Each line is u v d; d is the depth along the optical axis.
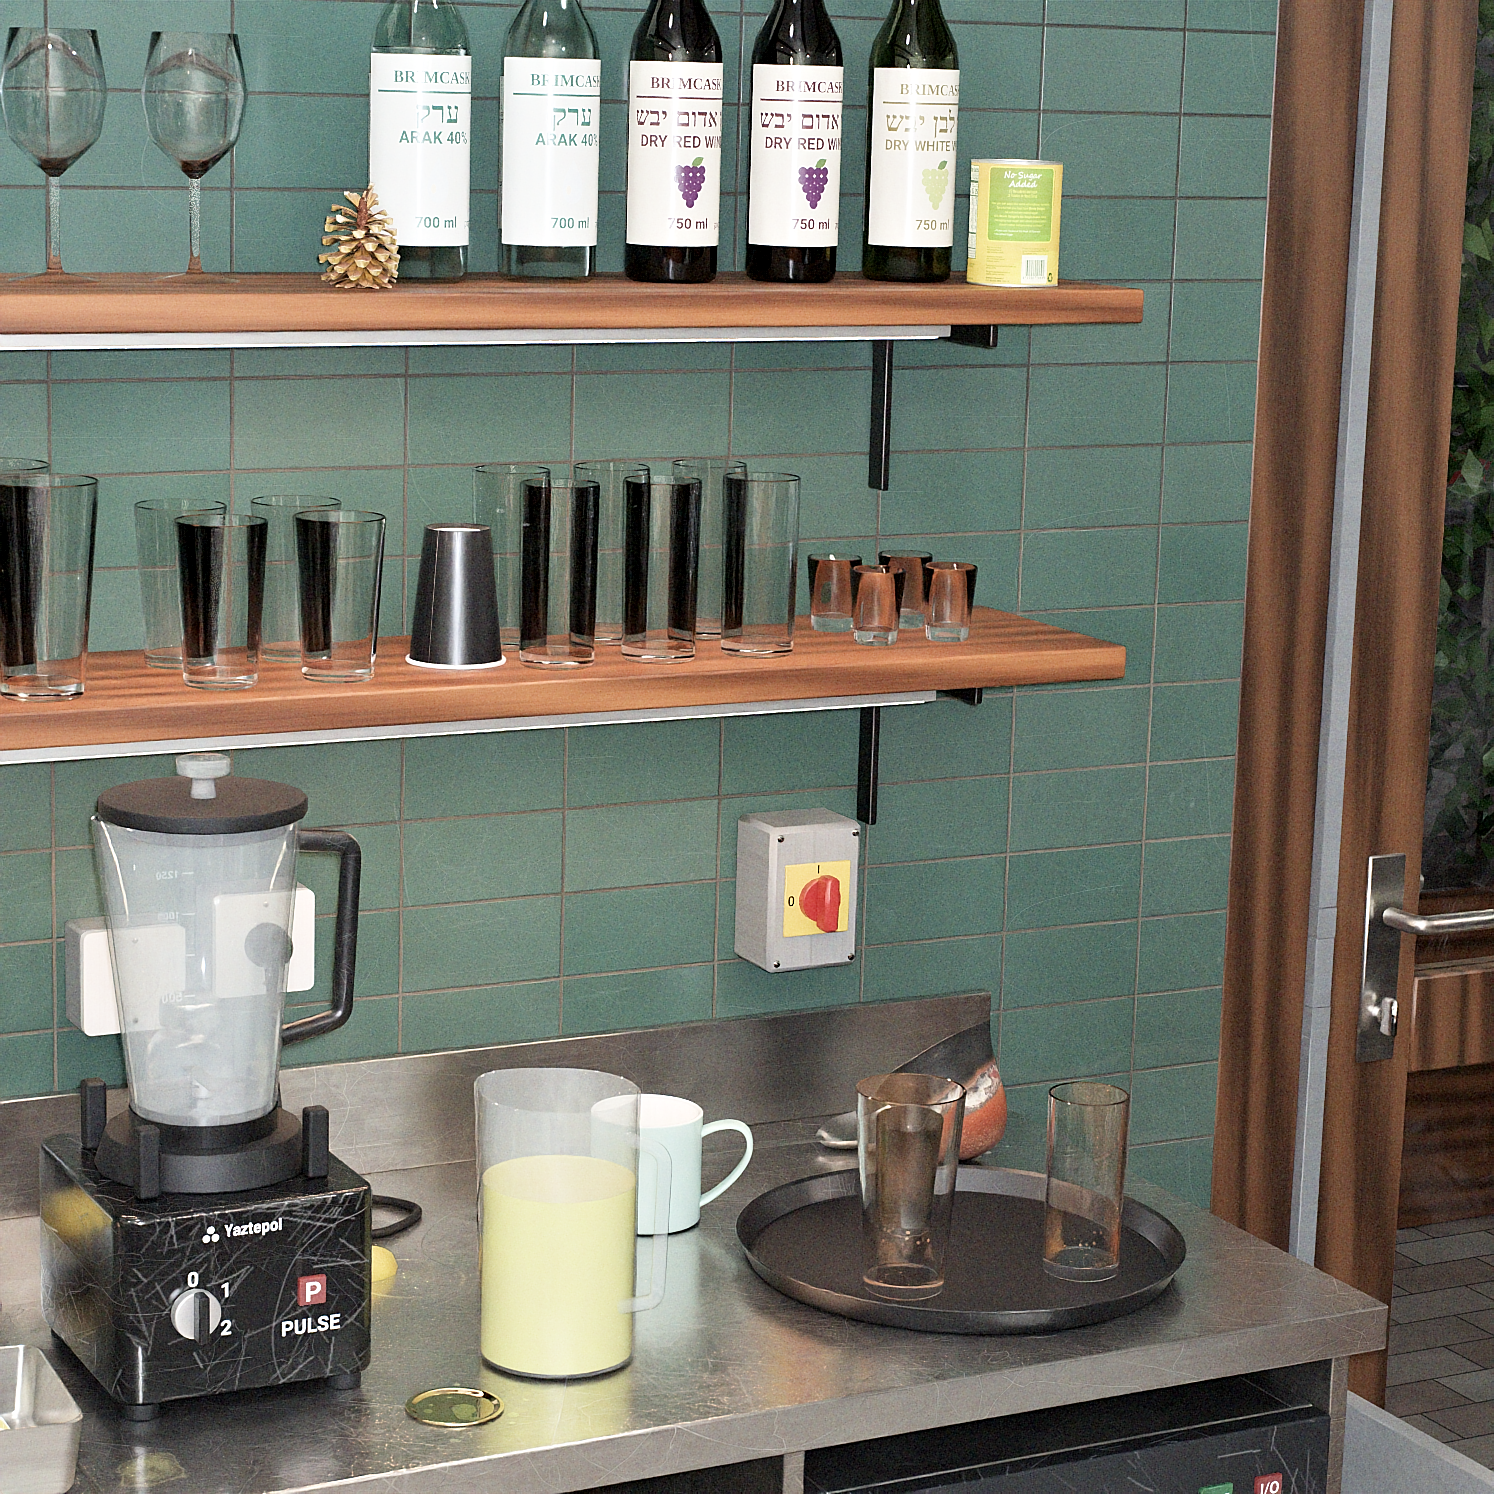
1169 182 3.191
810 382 3.058
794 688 2.830
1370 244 3.292
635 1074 3.085
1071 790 3.263
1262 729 3.352
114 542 2.796
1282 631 3.341
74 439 2.765
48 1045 2.847
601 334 2.705
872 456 3.088
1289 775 3.377
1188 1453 2.717
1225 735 3.333
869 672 2.859
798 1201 2.917
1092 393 3.194
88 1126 2.538
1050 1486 2.661
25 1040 2.837
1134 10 3.141
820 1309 2.691
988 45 3.079
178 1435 2.411
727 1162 3.043
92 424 2.770
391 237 2.645
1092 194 3.156
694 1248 2.821
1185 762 3.317
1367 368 3.316
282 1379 2.469
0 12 2.678
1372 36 3.250
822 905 3.047
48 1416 2.376
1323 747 3.384
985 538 3.170
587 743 3.022
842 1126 3.120
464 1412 2.466
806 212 2.849
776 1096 3.157
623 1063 3.078
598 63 2.754
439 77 2.681
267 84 2.785
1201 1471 2.726
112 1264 2.414
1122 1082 3.352
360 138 2.829
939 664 2.889
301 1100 2.942
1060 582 3.215
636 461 2.995
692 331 2.740
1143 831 3.309
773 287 2.800
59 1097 2.843
